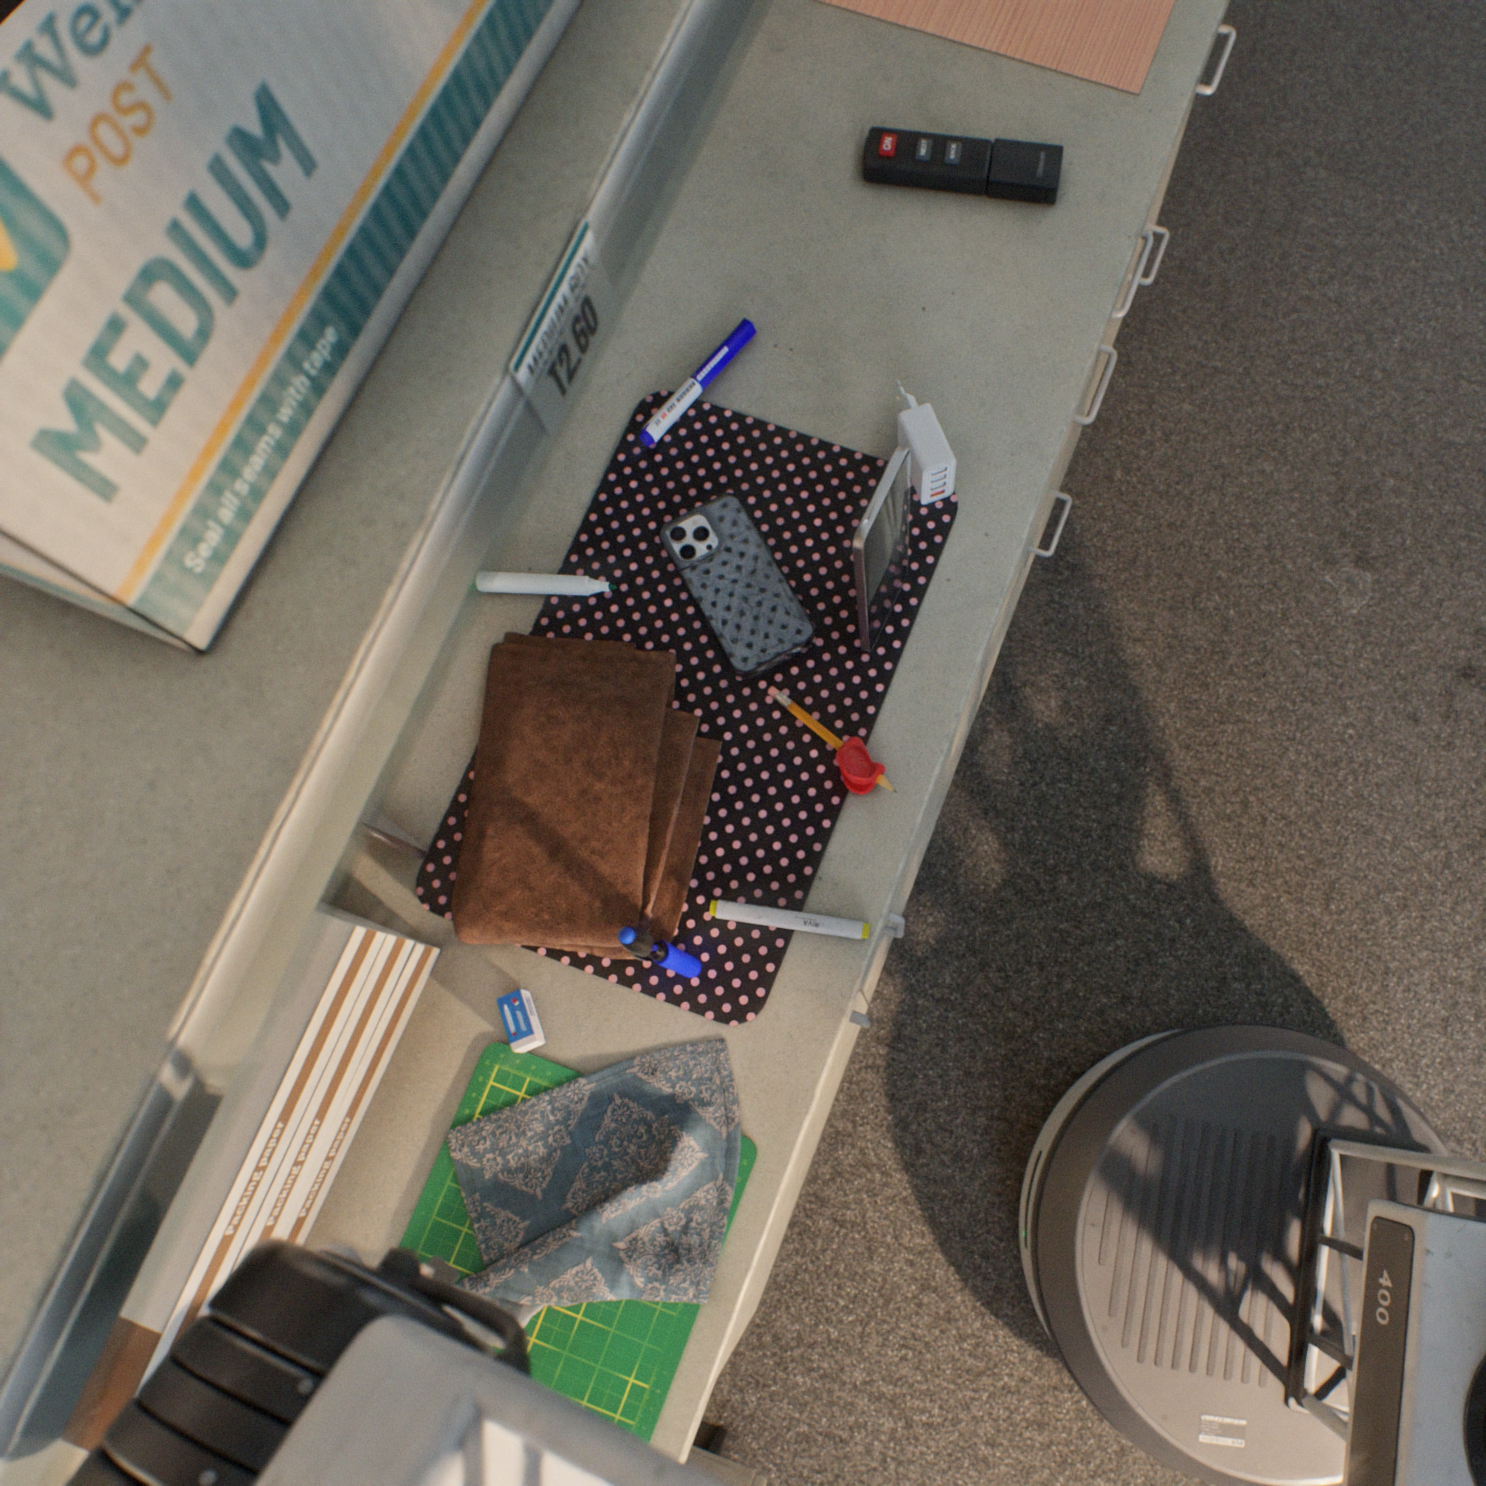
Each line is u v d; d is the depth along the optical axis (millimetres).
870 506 588
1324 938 1569
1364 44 1899
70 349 216
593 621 751
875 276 810
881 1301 1470
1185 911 1579
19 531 221
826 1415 1440
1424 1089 1523
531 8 306
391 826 700
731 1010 694
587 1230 653
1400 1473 585
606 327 803
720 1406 1443
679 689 740
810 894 712
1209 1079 1232
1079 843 1601
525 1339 249
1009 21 857
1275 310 1788
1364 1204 1180
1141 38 853
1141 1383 1165
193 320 241
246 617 286
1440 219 1822
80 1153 258
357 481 294
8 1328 250
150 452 243
